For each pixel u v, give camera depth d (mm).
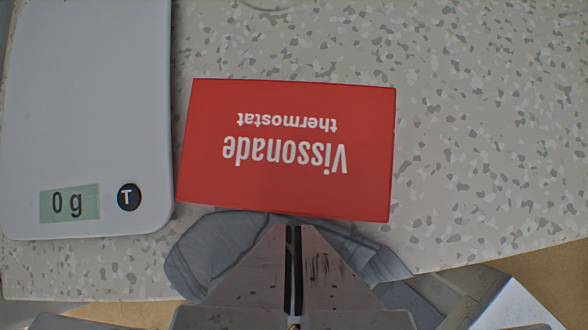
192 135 139
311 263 87
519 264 956
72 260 206
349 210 128
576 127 174
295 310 82
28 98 207
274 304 73
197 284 190
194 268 190
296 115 135
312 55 201
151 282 197
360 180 129
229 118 138
